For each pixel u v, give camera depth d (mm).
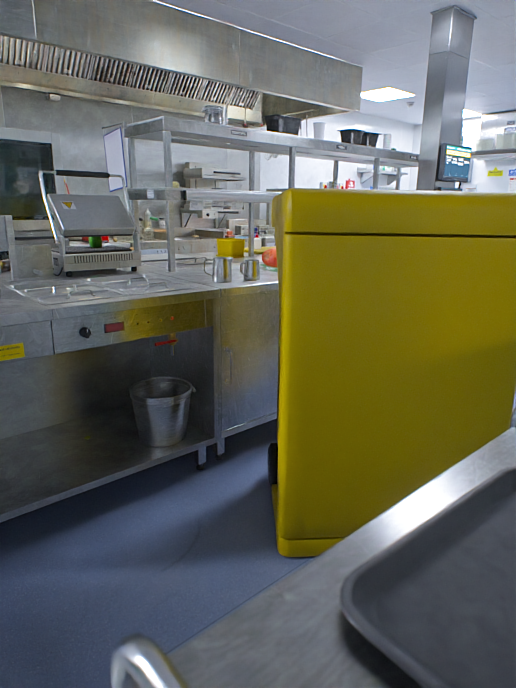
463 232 1507
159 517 1987
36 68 4196
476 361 1619
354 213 1470
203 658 455
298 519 1725
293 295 1520
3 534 1868
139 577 1668
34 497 1803
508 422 1686
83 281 2209
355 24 3716
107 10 3161
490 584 547
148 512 2018
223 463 2410
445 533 624
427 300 1554
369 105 6680
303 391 1603
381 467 1695
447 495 721
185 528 1923
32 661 1357
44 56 4115
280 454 1678
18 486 1870
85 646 1405
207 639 475
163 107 5096
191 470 2342
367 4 3343
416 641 474
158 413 2125
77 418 2464
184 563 1737
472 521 656
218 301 2158
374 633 460
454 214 1491
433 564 576
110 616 1509
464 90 3642
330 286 1521
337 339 1566
